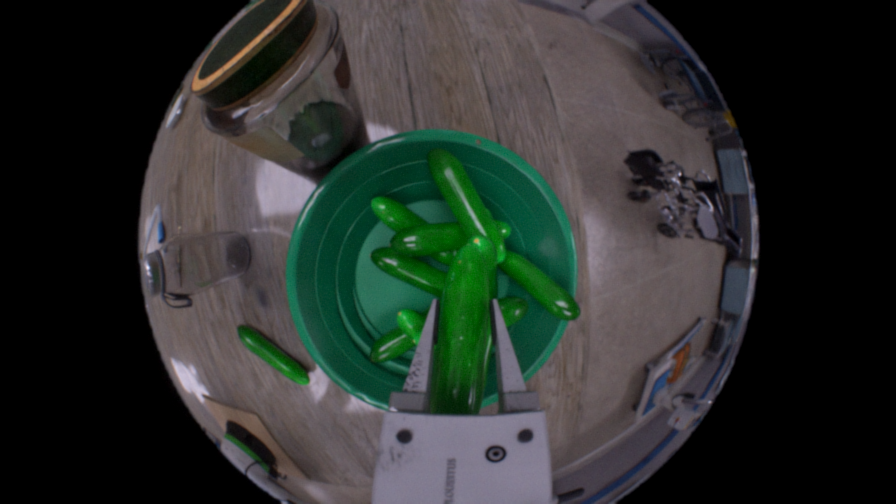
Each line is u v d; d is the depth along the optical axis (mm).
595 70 1296
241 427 309
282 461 335
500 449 79
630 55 1373
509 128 396
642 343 1478
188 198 297
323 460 366
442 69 372
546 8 1220
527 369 347
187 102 256
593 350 1377
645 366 1488
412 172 335
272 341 347
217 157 309
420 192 364
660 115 1434
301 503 186
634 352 1466
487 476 69
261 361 342
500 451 78
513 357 139
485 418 93
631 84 1364
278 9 71
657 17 550
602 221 1330
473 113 385
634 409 1488
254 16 65
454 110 380
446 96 376
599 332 1375
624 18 984
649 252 1426
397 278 348
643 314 1452
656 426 1374
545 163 410
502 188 352
